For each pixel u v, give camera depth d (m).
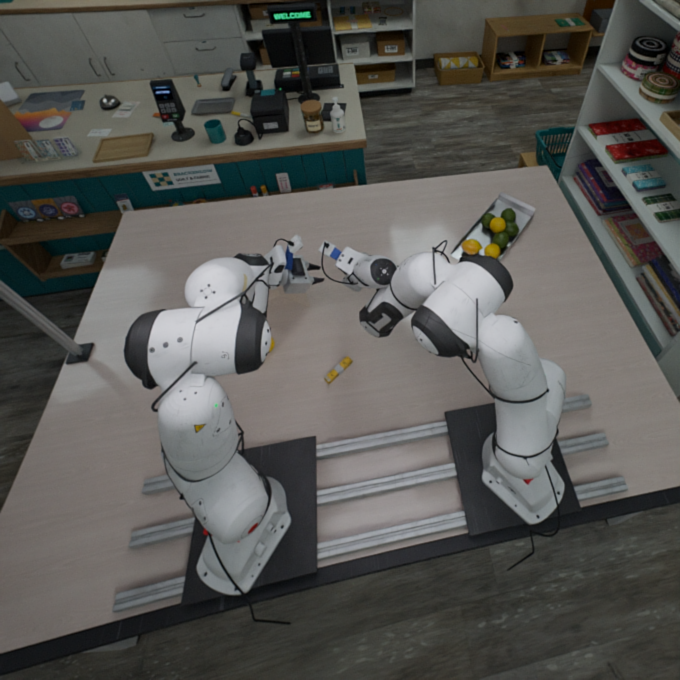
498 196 1.949
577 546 1.754
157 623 1.008
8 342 2.287
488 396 1.355
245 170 2.072
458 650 1.554
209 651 1.546
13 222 2.006
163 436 0.690
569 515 1.154
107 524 1.124
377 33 3.678
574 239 1.790
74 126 2.047
